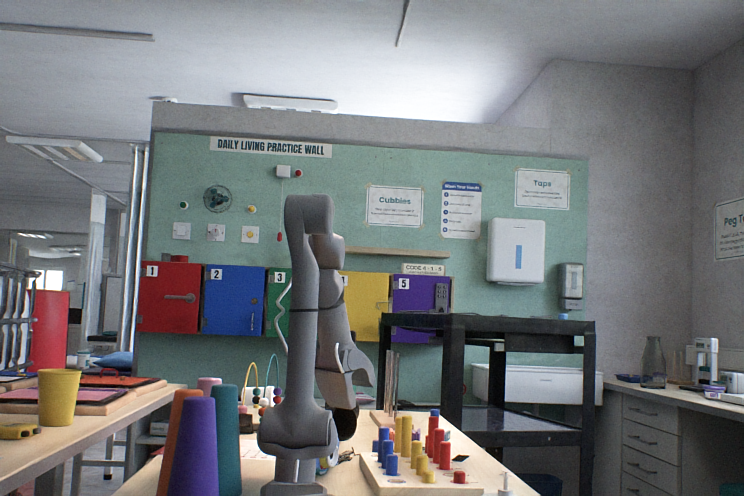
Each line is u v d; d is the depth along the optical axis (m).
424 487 1.099
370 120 3.686
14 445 1.115
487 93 4.421
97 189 8.589
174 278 3.319
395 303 3.400
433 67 4.014
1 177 8.168
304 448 1.095
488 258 3.595
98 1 3.354
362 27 3.510
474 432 2.284
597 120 3.794
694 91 3.844
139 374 3.453
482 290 3.634
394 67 4.043
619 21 3.305
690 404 2.597
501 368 3.062
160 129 3.555
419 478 1.158
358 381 1.456
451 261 3.632
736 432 2.771
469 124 3.730
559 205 3.704
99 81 4.539
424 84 4.308
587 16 3.269
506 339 2.403
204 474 0.914
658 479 2.881
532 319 2.386
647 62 3.790
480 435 2.289
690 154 3.824
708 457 2.753
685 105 3.844
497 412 2.880
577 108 3.789
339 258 1.338
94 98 4.914
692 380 3.694
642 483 3.018
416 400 3.559
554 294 3.665
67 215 10.243
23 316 3.274
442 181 3.660
